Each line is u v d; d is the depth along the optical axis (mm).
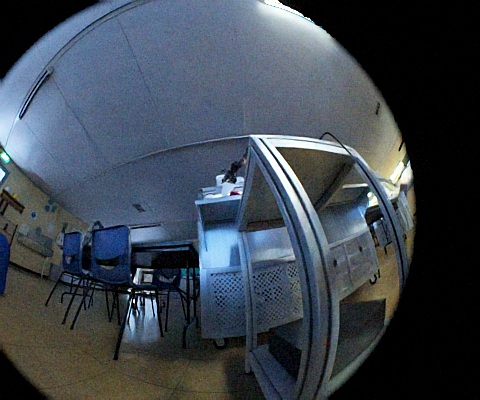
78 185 2404
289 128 1379
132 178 2401
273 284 686
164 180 2492
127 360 365
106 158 1928
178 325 1135
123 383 185
